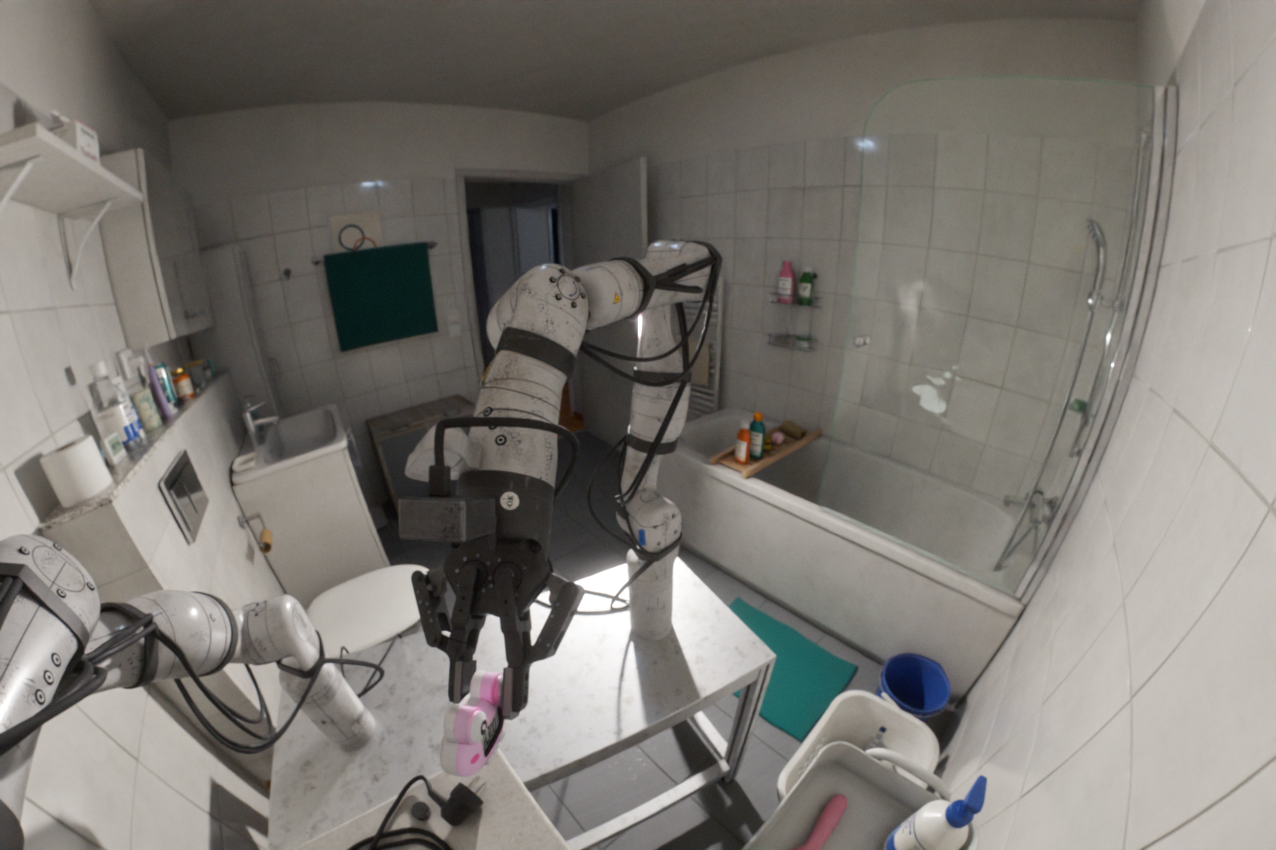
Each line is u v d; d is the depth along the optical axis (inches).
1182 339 15.12
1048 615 28.36
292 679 18.90
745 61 61.59
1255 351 7.64
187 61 26.87
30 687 2.79
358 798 19.54
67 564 5.30
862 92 51.15
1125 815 7.07
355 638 40.39
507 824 14.38
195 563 26.22
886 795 19.60
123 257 24.85
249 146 51.09
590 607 36.60
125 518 17.22
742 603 70.45
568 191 114.95
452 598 71.27
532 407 12.15
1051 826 10.82
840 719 44.06
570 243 122.91
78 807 7.55
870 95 50.53
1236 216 8.41
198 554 27.42
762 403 91.40
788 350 81.97
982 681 41.21
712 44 55.79
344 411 86.23
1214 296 11.19
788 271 72.42
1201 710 6.23
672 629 34.28
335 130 61.22
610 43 55.60
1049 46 28.69
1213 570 8.34
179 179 44.26
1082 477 30.91
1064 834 9.59
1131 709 10.26
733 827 38.20
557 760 23.81
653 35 53.13
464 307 98.12
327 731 20.93
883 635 54.30
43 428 13.97
